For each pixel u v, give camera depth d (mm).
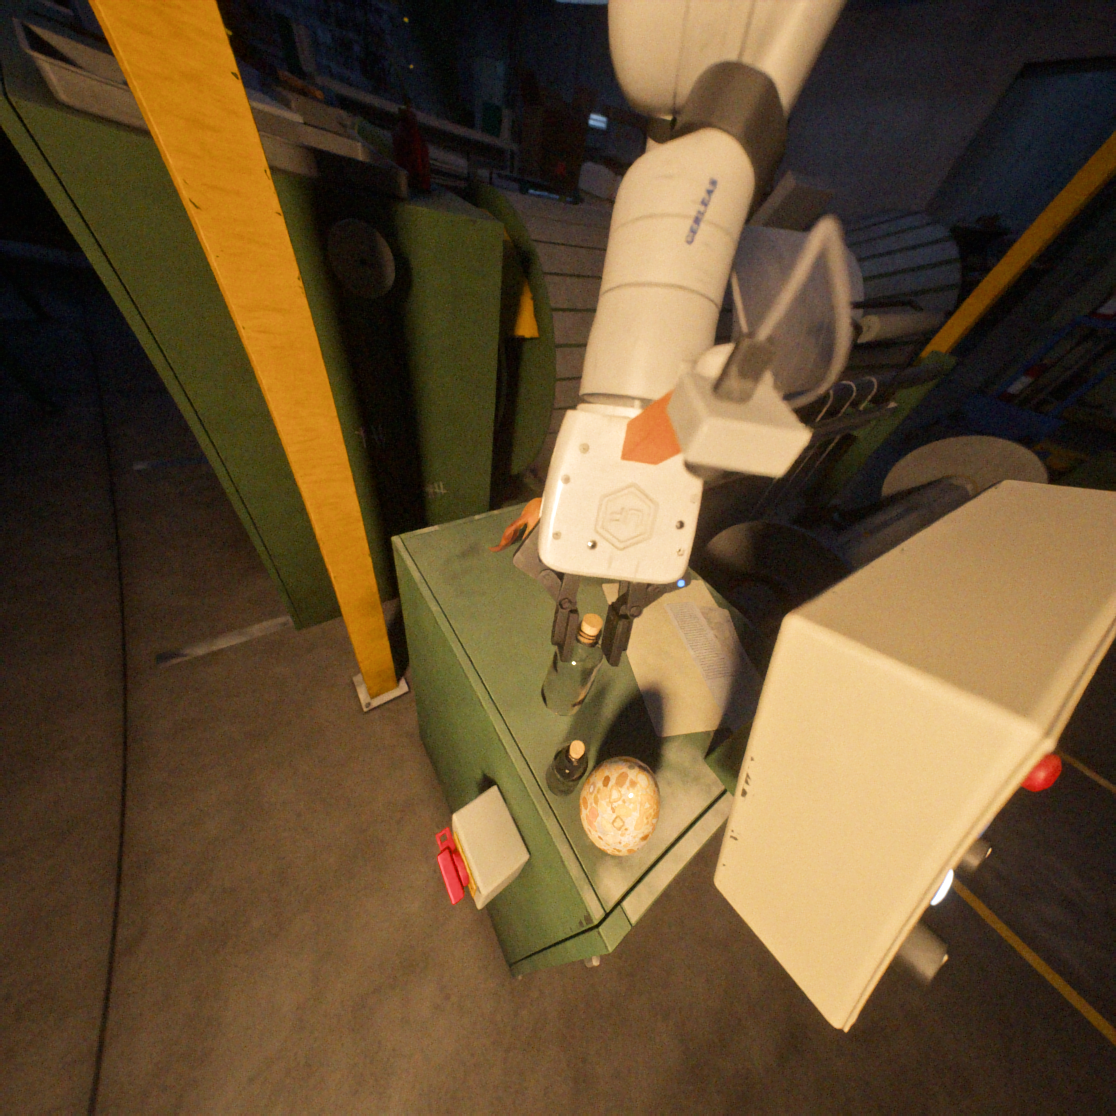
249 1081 910
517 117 3576
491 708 539
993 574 253
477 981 1028
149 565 1648
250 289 576
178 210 727
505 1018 1002
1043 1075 1166
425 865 1146
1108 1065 1214
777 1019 1097
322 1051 939
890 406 1763
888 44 5896
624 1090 976
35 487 1821
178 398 869
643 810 379
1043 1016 1240
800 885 274
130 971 979
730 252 213
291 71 3029
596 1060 991
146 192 704
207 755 1244
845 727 214
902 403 2143
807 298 2109
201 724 1296
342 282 818
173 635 1472
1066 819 1641
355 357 940
